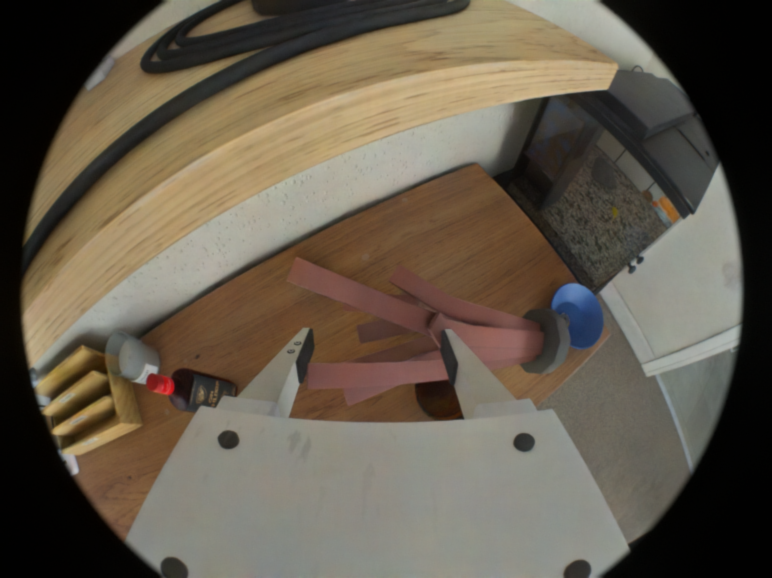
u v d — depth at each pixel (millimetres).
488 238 509
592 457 1013
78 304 58
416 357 188
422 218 525
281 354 133
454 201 539
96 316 350
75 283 53
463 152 558
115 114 75
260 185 73
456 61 70
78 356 317
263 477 59
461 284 477
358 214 529
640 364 1162
